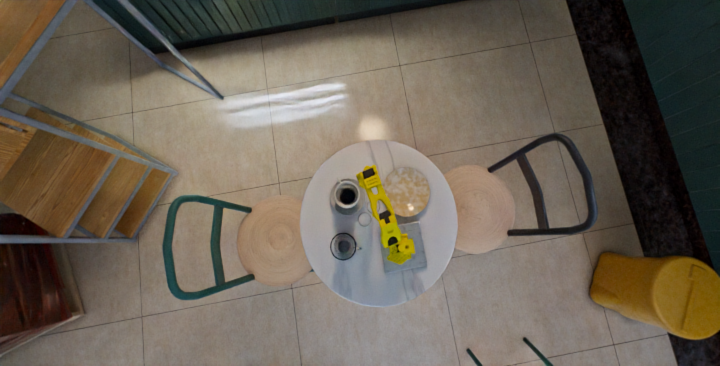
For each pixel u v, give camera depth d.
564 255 1.783
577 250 1.787
